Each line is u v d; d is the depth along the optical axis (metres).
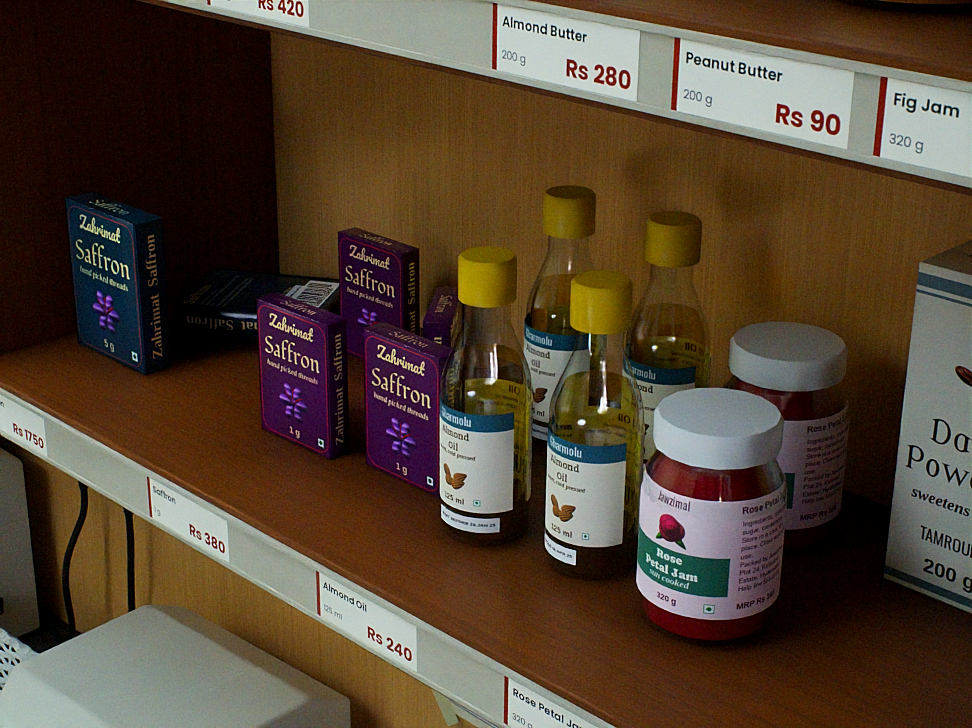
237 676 1.262
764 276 0.917
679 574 0.751
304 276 1.166
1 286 1.074
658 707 0.719
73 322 1.121
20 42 1.036
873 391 0.885
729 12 0.596
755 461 0.733
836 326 0.891
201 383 1.043
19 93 1.045
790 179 0.887
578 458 0.792
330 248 1.188
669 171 0.945
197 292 1.134
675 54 0.591
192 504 0.911
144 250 1.027
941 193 0.824
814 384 0.812
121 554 1.533
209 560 1.423
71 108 1.074
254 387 1.038
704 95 0.587
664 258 0.864
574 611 0.793
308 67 1.151
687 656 0.757
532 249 1.041
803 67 0.554
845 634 0.776
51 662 1.277
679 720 0.711
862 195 0.857
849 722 0.710
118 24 1.082
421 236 1.113
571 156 0.996
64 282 1.107
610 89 0.617
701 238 0.941
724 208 0.924
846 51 0.543
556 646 0.764
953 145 0.522
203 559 1.430
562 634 0.774
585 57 0.622
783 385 0.811
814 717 0.714
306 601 0.856
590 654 0.758
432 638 0.787
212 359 1.080
